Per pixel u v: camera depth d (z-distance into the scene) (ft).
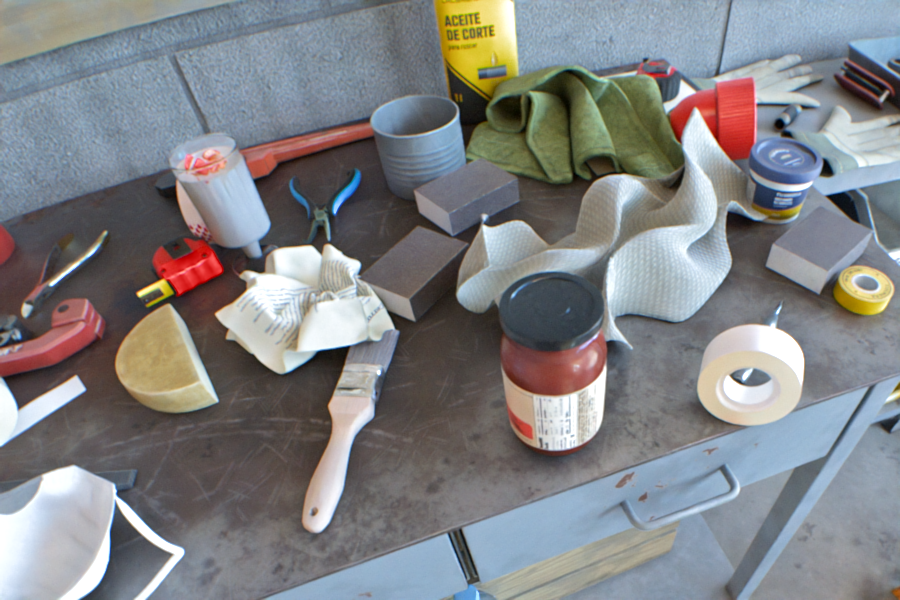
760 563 3.223
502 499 1.486
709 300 1.844
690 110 2.062
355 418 1.562
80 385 1.709
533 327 1.191
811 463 2.456
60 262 2.027
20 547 1.357
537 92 2.142
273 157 2.248
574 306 1.221
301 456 1.561
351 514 1.470
